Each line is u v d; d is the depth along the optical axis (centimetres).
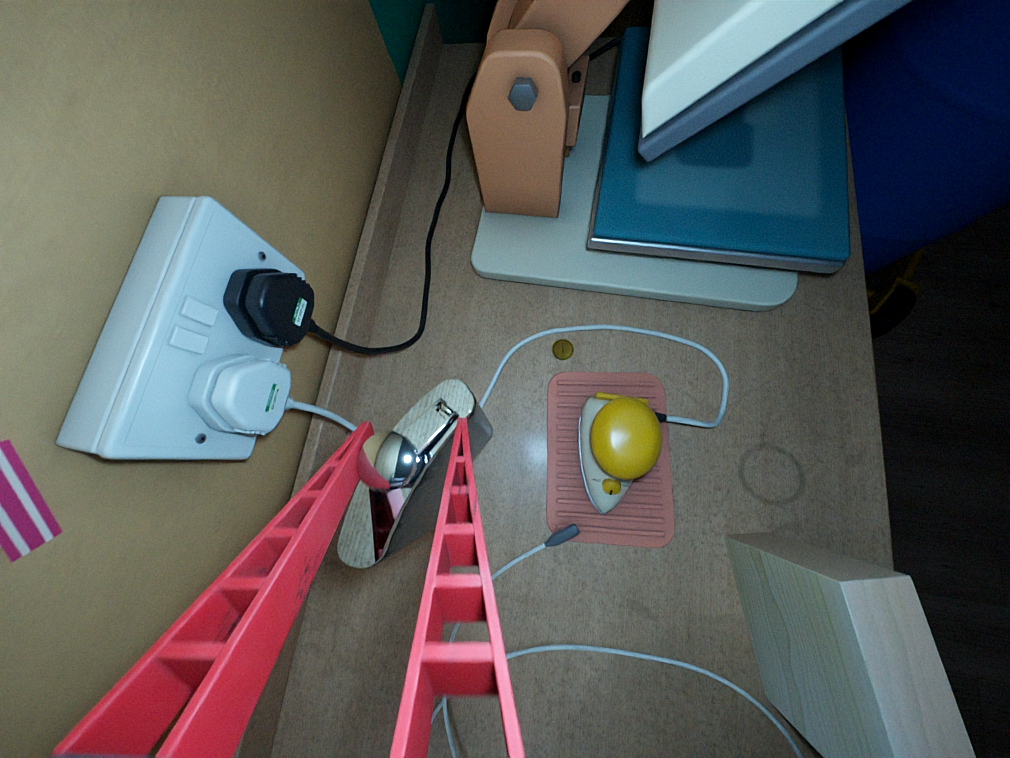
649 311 37.5
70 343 16.5
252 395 20.0
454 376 38.7
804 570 21.8
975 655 91.7
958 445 104.1
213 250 19.3
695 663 29.4
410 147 45.5
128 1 16.9
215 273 19.6
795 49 14.7
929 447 105.0
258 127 25.0
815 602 21.3
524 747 29.6
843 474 31.3
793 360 34.3
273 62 25.5
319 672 33.2
